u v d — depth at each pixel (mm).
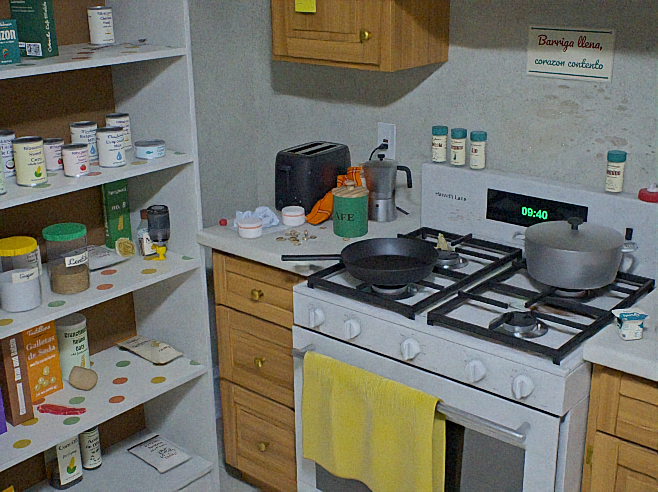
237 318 2596
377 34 2353
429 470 1993
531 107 2456
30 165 2177
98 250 2568
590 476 1957
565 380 1789
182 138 2502
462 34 2538
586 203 2270
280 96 3075
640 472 1859
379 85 2781
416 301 2164
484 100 2548
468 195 2501
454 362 1962
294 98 3034
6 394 2363
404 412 1996
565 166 2435
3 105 2392
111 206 2668
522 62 2438
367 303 2156
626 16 2217
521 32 2416
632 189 2326
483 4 2469
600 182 2380
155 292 2789
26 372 2377
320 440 2212
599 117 2334
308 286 2243
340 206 2456
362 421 2103
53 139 2367
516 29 2423
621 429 1852
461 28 2535
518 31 2421
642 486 1857
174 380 2627
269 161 3197
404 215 2677
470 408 1957
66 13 2481
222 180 3127
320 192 2668
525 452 1889
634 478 1868
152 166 2387
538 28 2372
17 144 2159
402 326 2037
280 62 3033
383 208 2605
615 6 2229
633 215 2195
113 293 2374
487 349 1893
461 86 2586
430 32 2489
